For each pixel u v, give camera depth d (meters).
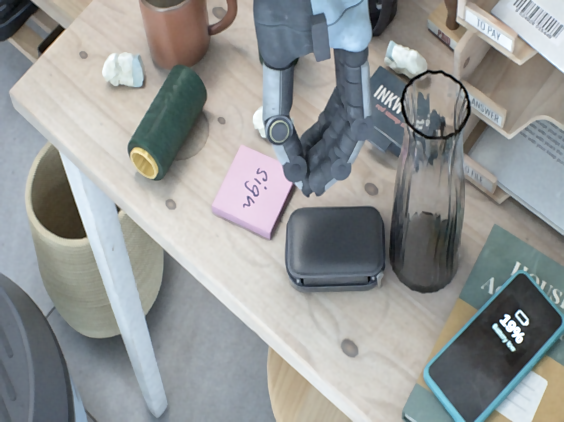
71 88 1.208
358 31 0.902
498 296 0.999
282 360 1.336
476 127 1.124
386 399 0.985
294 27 0.894
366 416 0.978
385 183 1.108
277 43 0.907
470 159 1.081
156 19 1.140
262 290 1.054
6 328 1.569
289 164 0.991
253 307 1.045
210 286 1.078
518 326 0.982
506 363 0.964
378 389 0.991
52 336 1.663
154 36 1.164
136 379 1.854
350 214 1.059
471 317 1.003
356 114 0.944
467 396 0.950
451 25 1.181
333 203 1.100
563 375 0.964
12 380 1.523
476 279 1.023
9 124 2.172
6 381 1.521
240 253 1.078
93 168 1.147
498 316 0.989
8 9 2.078
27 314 1.614
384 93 1.142
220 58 1.212
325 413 1.295
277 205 1.092
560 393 0.955
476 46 1.013
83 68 1.222
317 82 1.183
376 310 1.033
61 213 1.908
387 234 1.076
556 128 1.108
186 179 1.129
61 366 1.617
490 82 1.033
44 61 1.233
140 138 1.094
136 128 1.116
